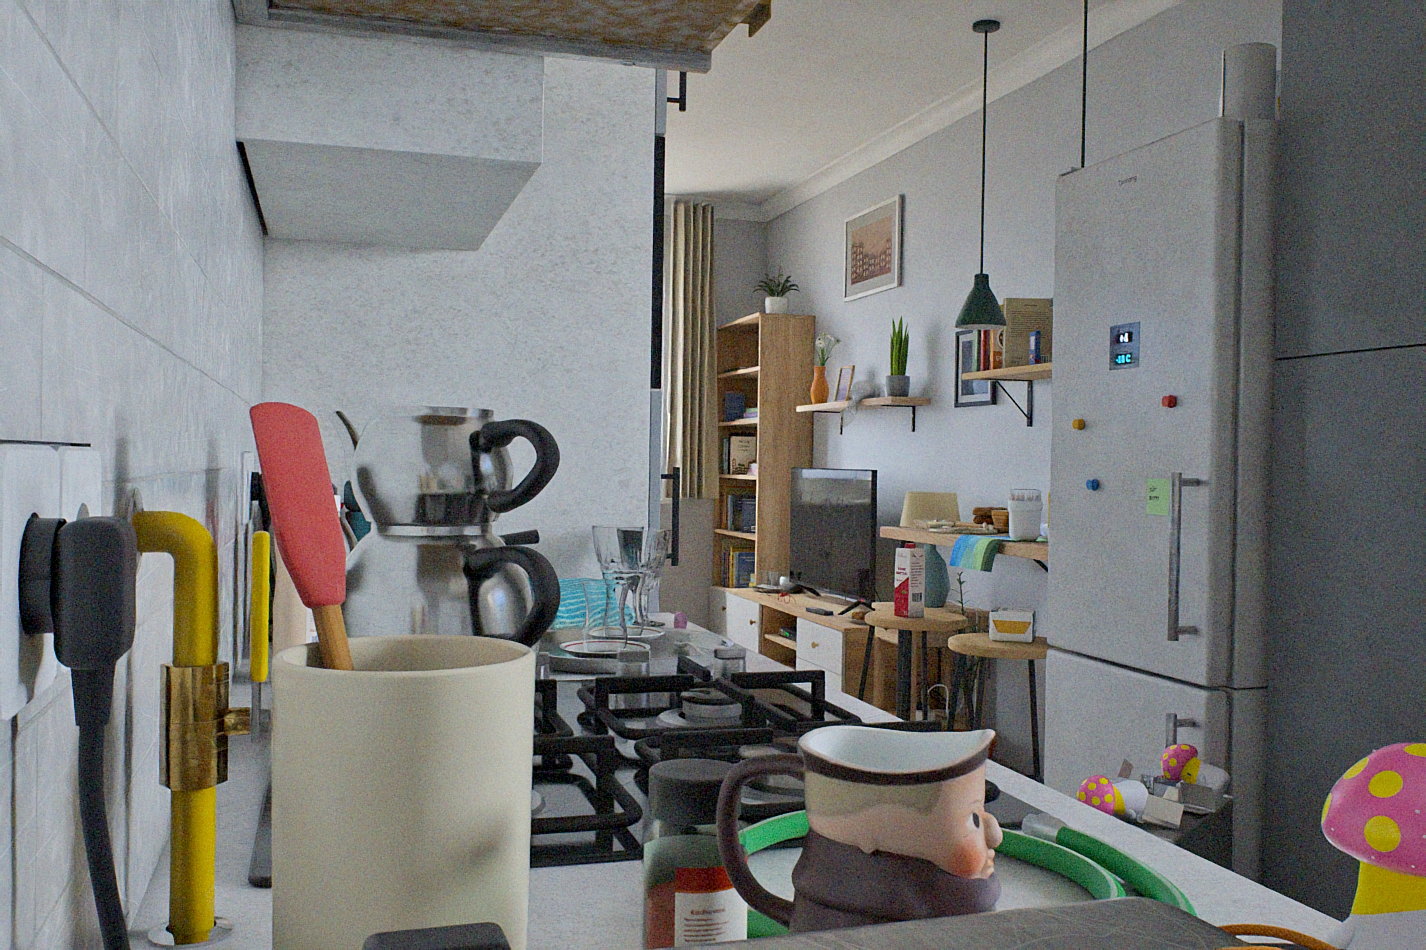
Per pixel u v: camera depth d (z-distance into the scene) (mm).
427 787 518
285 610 1304
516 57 1324
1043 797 917
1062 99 4344
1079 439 2971
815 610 5386
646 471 1985
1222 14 3567
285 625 1304
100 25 520
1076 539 2977
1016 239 4622
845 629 4943
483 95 1314
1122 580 2803
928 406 5282
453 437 1016
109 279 549
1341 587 2339
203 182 946
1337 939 559
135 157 617
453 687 522
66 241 459
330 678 515
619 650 1304
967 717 4486
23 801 405
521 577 1057
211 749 620
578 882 716
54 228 439
